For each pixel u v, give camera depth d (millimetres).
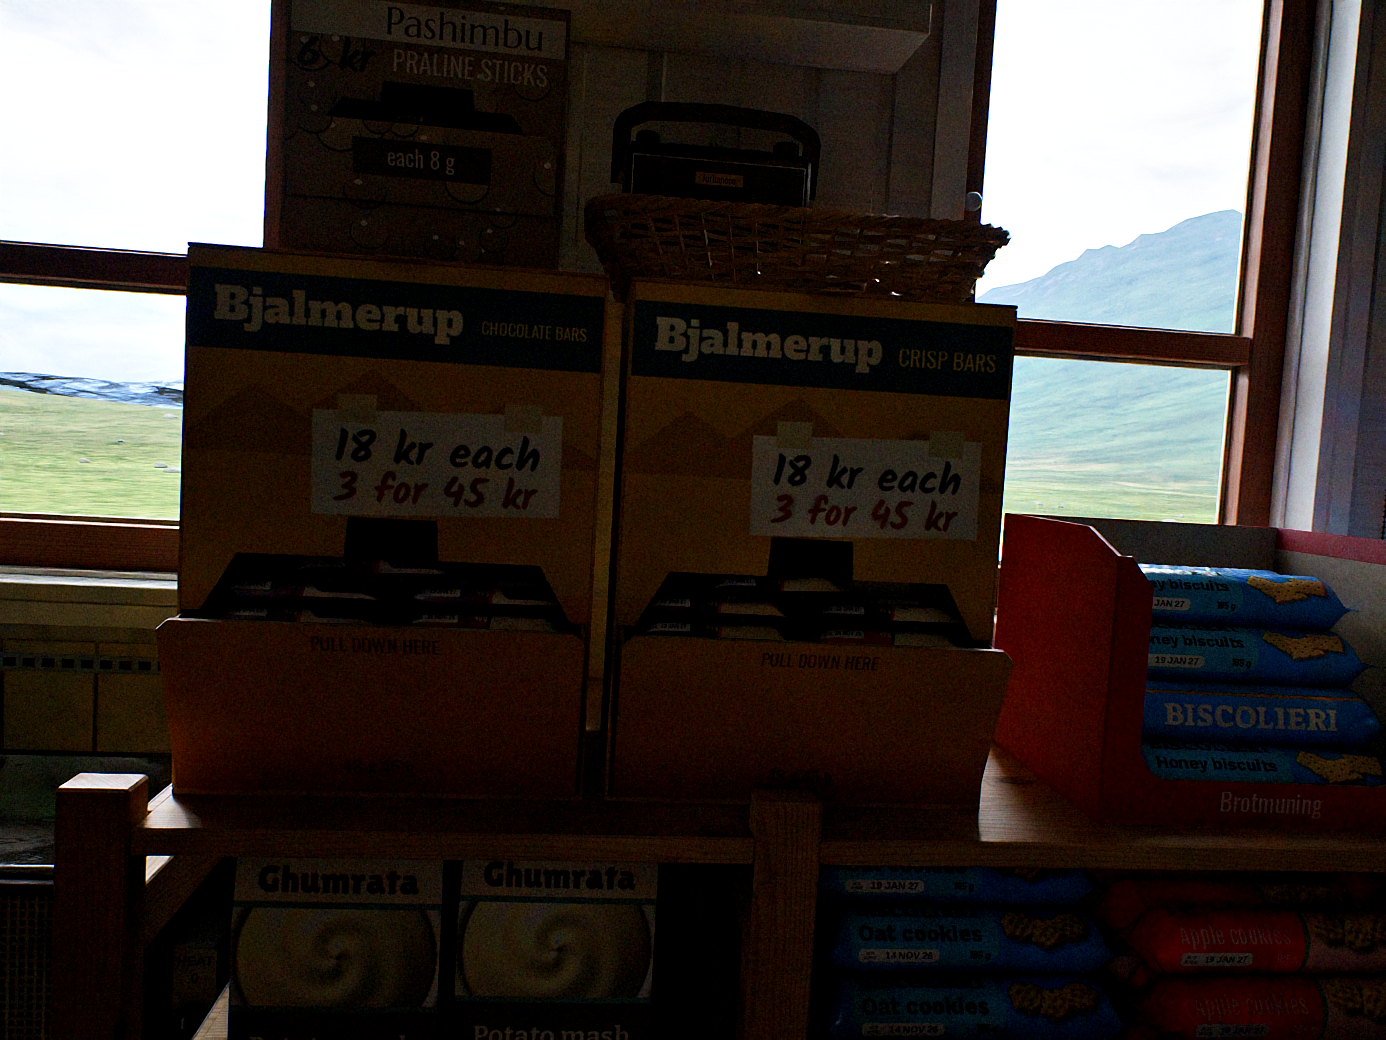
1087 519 977
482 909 728
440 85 722
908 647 710
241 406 703
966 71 1159
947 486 760
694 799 757
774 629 769
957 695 730
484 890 727
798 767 748
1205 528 986
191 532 704
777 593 779
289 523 711
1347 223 1220
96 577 1139
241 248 696
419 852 671
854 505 754
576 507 734
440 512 723
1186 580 857
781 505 749
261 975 701
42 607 1082
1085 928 803
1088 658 791
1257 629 850
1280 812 776
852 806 769
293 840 661
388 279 709
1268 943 815
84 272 1141
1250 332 1297
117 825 647
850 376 748
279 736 700
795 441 747
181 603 706
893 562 760
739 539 748
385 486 717
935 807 775
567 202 1127
